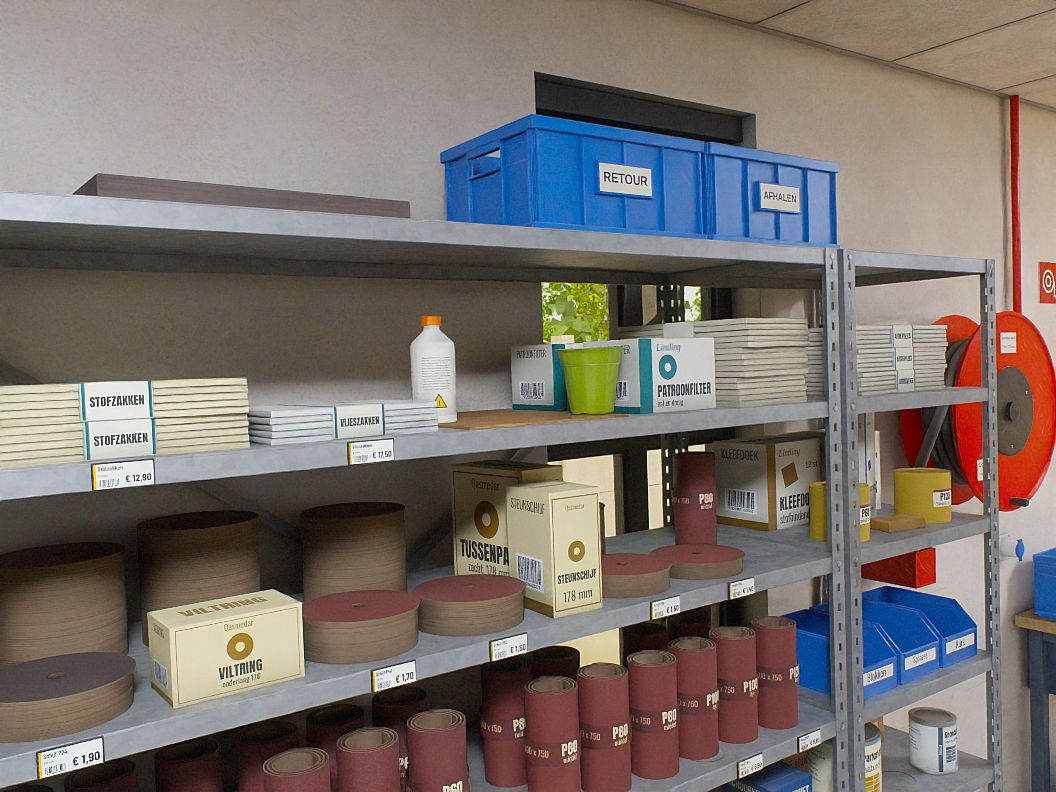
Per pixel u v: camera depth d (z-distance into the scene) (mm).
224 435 1144
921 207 2838
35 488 990
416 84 1811
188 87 1558
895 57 2659
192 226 1083
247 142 1617
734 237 1749
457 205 1691
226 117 1596
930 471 2184
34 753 993
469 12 1880
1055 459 3361
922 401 1976
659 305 2170
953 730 2143
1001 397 2677
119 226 1040
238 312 1612
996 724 2165
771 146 2428
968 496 2885
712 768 1620
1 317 1401
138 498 1519
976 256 3028
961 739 3008
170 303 1545
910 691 1962
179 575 1334
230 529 1364
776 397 1744
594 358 1484
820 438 2228
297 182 1671
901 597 2322
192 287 1565
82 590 1246
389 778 1284
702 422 1585
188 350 1563
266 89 1636
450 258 1709
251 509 1611
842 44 2530
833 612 1800
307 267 1657
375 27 1758
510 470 1576
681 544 1824
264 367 1640
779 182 1828
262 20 1630
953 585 2969
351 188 1733
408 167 1803
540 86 2034
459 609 1354
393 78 1782
